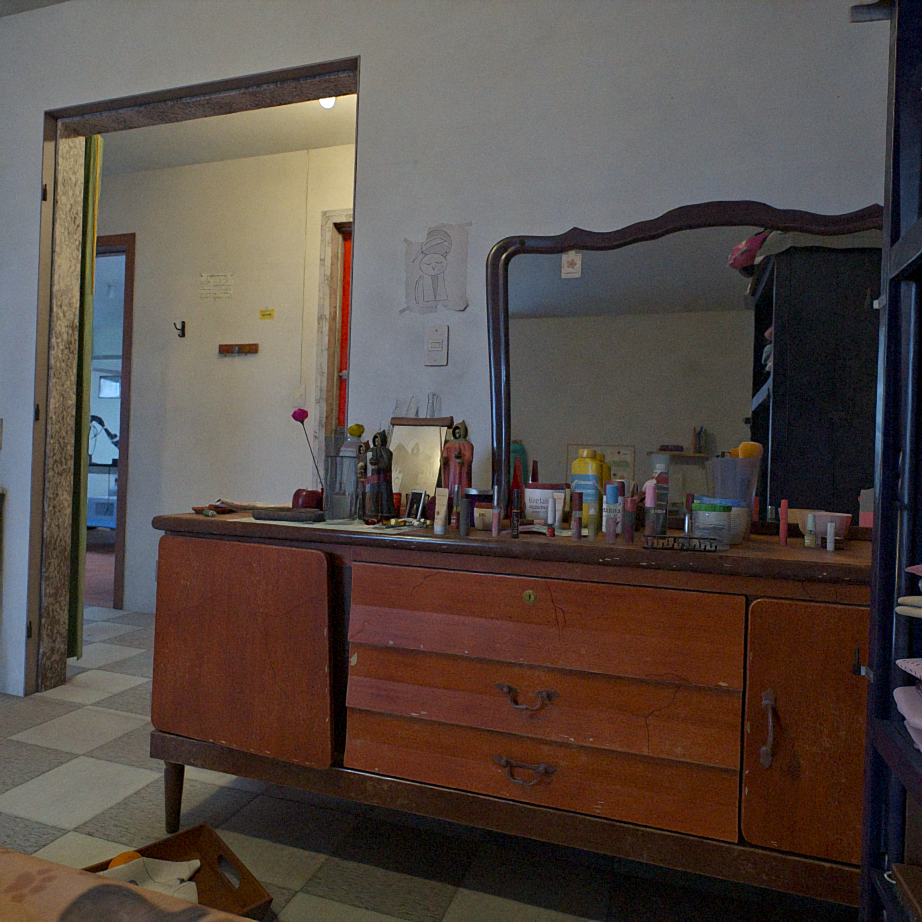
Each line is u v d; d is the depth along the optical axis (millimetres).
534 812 1233
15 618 2336
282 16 2024
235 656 1429
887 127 998
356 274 1936
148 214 3633
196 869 1356
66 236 2400
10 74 2373
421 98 1879
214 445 3482
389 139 1908
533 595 1245
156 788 1716
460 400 1833
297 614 1373
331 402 3329
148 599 3604
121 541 3660
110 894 568
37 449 2331
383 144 1914
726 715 1141
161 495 3584
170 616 1497
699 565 1133
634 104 1696
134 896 567
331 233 3276
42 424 2347
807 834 1095
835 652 1086
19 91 2358
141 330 3639
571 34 1748
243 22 2068
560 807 1219
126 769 1813
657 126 1678
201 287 3517
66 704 2264
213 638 1452
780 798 1109
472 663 1283
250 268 3425
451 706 1291
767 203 1596
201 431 3508
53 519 2388
